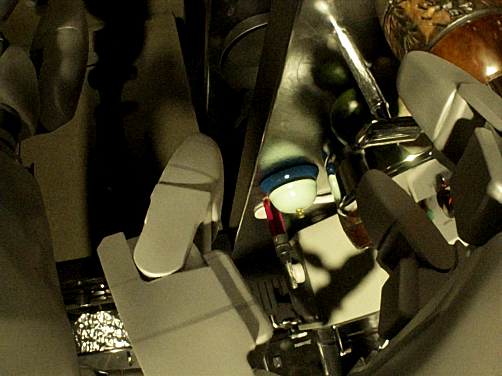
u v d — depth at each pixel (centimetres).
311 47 26.9
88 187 84.3
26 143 87.0
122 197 84.3
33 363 24.8
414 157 32.7
